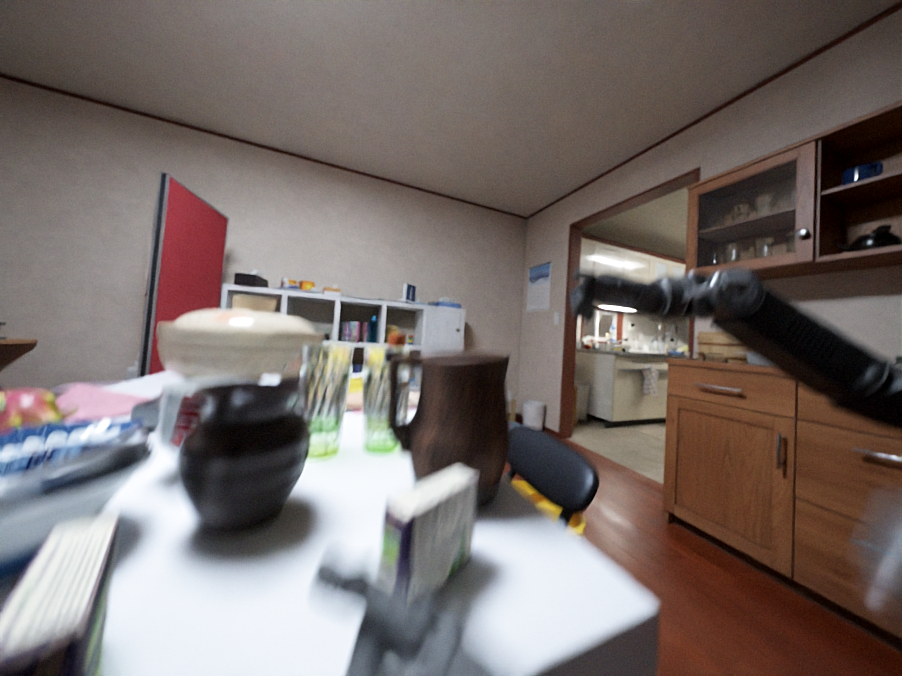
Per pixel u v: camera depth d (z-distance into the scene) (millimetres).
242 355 510
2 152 1797
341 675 160
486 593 217
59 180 1893
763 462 1140
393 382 345
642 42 1365
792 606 1012
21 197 1827
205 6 1333
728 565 1189
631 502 1626
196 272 1675
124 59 1638
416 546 196
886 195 1112
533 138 2057
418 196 2856
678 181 1884
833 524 969
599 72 1528
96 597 126
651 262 3709
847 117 1255
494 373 332
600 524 1406
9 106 1810
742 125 1588
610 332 3942
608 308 3874
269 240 2355
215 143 2220
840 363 358
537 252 3145
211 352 492
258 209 2327
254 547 247
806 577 1014
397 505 203
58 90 1888
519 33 1361
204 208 1703
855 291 1201
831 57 1310
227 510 246
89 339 1942
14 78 1813
